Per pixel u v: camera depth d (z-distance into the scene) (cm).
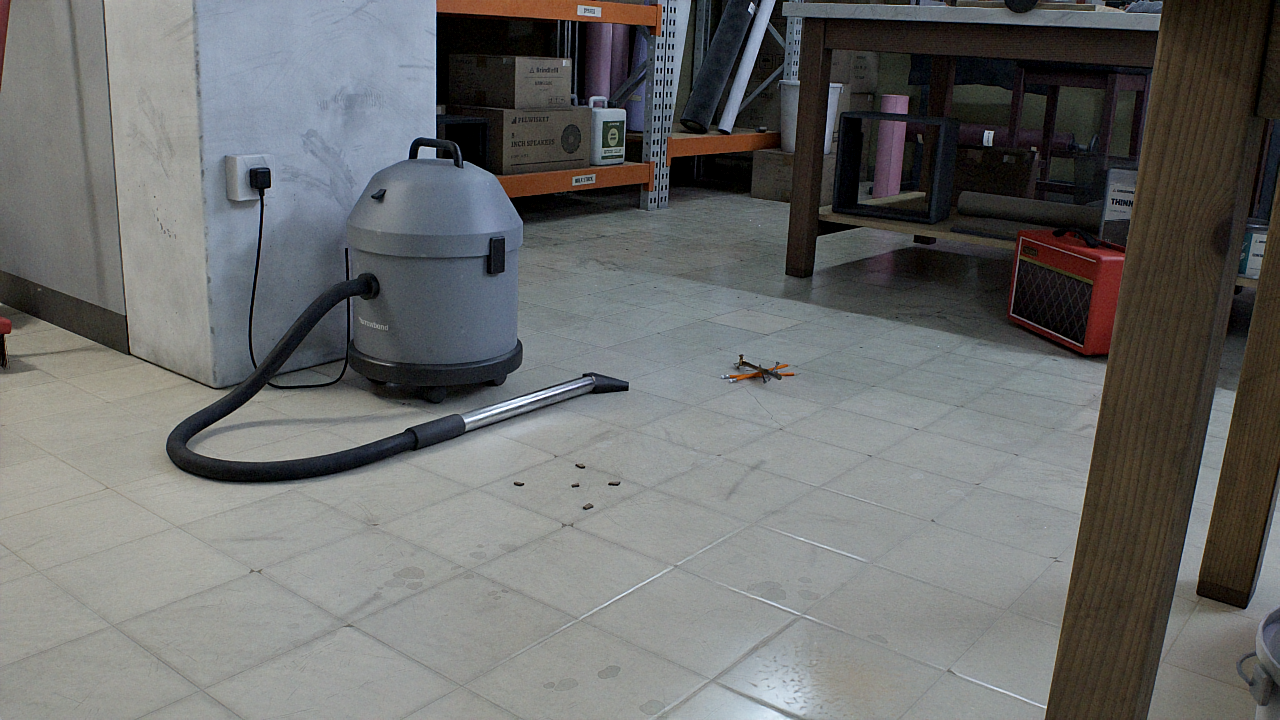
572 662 127.7
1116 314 81.6
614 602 142.0
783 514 171.5
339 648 128.0
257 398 213.2
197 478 174.0
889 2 599.2
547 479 180.8
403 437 187.1
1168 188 77.5
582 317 287.6
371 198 207.6
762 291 328.5
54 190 244.4
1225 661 133.2
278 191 218.2
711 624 137.7
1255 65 72.6
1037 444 207.9
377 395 218.4
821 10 322.7
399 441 186.2
